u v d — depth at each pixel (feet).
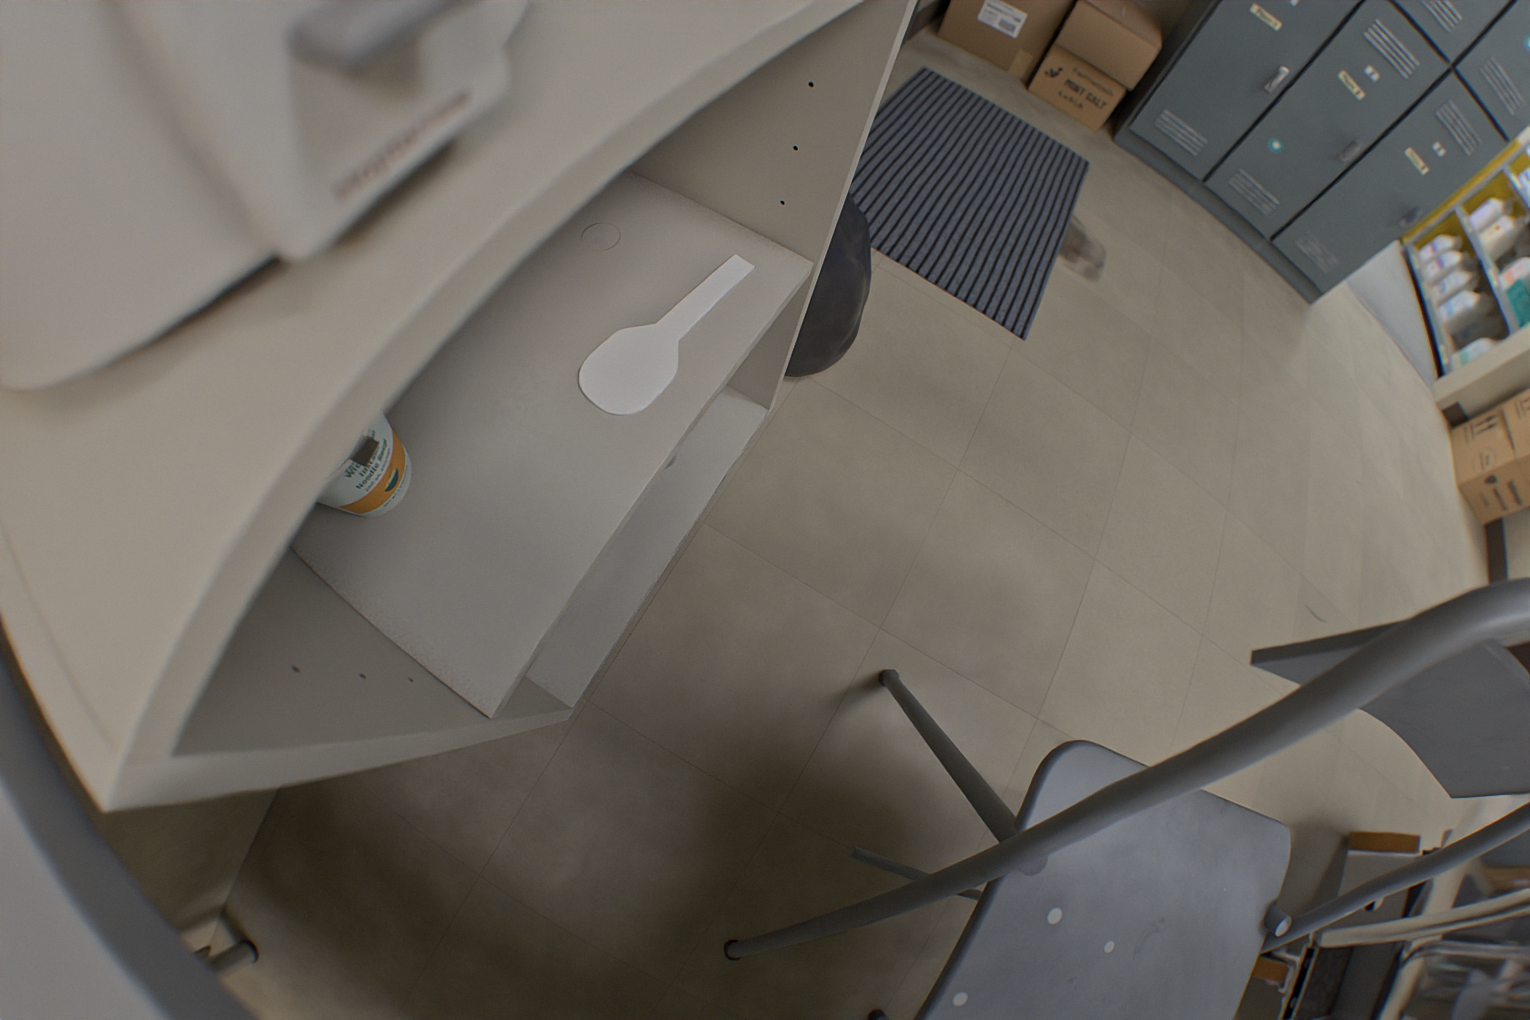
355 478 1.066
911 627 2.802
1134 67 3.864
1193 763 0.723
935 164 3.965
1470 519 4.451
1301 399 4.045
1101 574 3.077
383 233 0.400
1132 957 1.063
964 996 0.998
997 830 1.212
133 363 0.321
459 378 1.450
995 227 3.833
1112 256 4.028
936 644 2.794
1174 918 1.109
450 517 1.331
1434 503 4.243
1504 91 1.483
